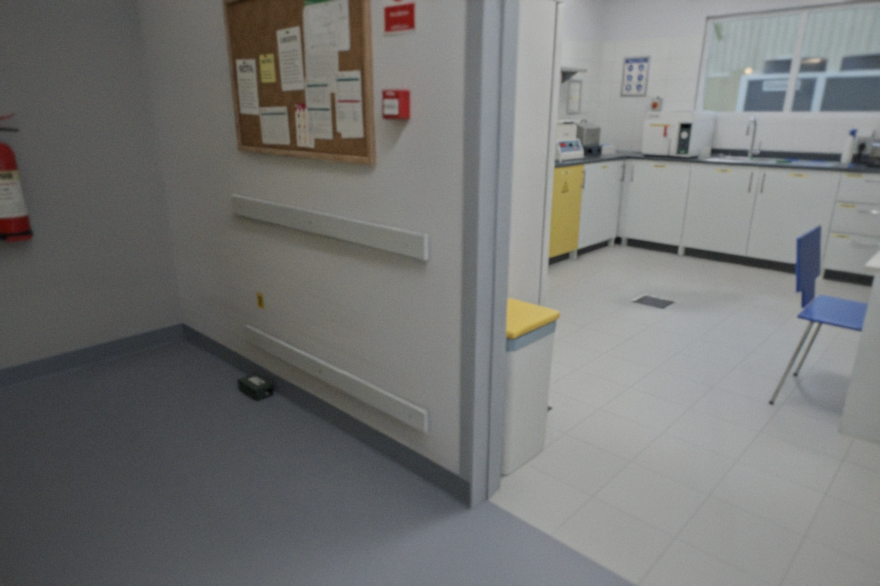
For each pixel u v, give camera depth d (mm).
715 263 5285
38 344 2960
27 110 2730
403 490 2131
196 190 2966
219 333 3157
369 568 1773
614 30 6109
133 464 2283
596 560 1810
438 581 1726
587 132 5433
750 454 2371
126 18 2942
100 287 3112
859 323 2518
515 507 2044
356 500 2076
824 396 2854
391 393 2191
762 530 1947
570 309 4057
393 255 2029
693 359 3260
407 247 1928
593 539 1897
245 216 2629
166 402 2758
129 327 3263
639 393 2867
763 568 1788
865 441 2474
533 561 1803
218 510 2024
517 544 1872
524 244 2404
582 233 5372
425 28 1708
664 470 2260
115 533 1918
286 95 2231
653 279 4781
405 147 1872
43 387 2903
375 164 1989
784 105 5261
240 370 3069
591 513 2017
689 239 5437
